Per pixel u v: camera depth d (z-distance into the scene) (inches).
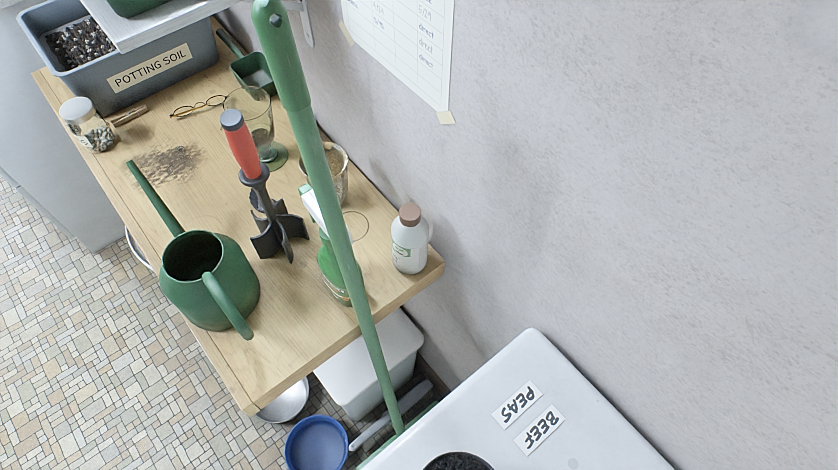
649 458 25.43
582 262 22.82
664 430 25.15
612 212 19.44
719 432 21.70
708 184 15.37
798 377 16.70
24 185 56.14
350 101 33.76
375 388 51.89
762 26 11.86
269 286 34.23
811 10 10.94
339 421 58.25
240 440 57.13
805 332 15.53
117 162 39.33
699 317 18.82
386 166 35.02
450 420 26.25
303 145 19.78
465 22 20.14
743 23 12.14
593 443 25.76
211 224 36.62
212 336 32.45
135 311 64.67
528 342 28.37
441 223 32.91
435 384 59.96
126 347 62.33
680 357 21.00
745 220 15.04
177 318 64.26
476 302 35.65
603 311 23.64
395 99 28.50
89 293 65.84
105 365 61.19
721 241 16.15
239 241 35.94
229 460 56.09
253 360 31.71
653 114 15.55
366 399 52.78
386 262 35.23
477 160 25.14
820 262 13.91
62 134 54.99
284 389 32.24
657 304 20.31
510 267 28.63
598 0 14.90
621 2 14.35
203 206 37.38
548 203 22.40
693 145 15.04
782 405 17.95
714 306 17.92
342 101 34.87
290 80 17.37
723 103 13.62
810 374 16.25
